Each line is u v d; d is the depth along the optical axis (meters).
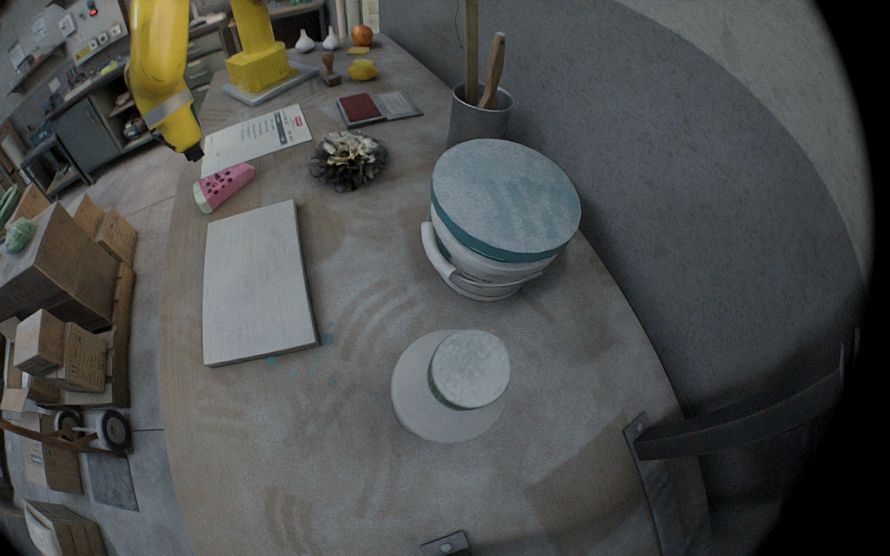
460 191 0.248
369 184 0.422
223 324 0.286
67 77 1.389
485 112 0.348
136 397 0.921
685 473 0.147
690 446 0.118
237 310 0.296
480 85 0.396
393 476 0.211
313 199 0.408
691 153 0.185
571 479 0.189
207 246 0.347
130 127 1.809
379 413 0.248
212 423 0.233
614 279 0.338
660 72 0.186
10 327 0.595
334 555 0.160
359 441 0.232
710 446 0.095
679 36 0.144
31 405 0.688
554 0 0.273
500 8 0.375
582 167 0.352
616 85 0.250
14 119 1.167
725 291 0.165
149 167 1.905
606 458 0.193
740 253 0.144
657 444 0.158
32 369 0.515
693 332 0.209
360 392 0.261
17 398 0.449
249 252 0.341
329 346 0.288
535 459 0.209
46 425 0.543
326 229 0.377
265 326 0.286
